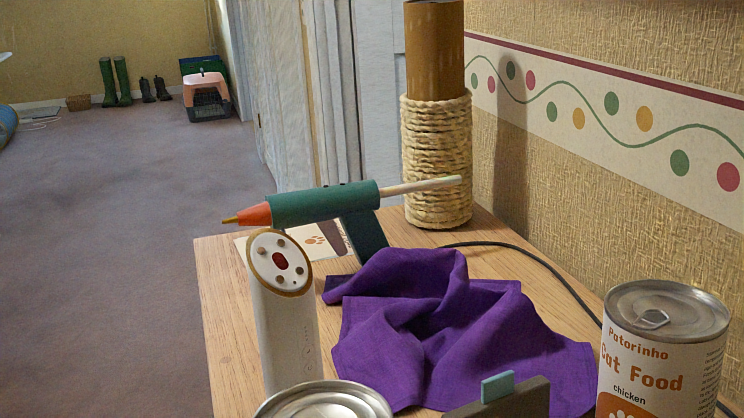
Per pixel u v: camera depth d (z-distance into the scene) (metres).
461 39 0.761
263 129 3.585
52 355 2.048
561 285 0.682
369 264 0.661
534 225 0.807
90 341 2.111
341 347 0.573
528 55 0.754
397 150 1.997
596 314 0.627
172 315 2.235
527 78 0.764
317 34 1.856
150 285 2.448
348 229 0.706
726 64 0.484
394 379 0.534
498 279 0.702
